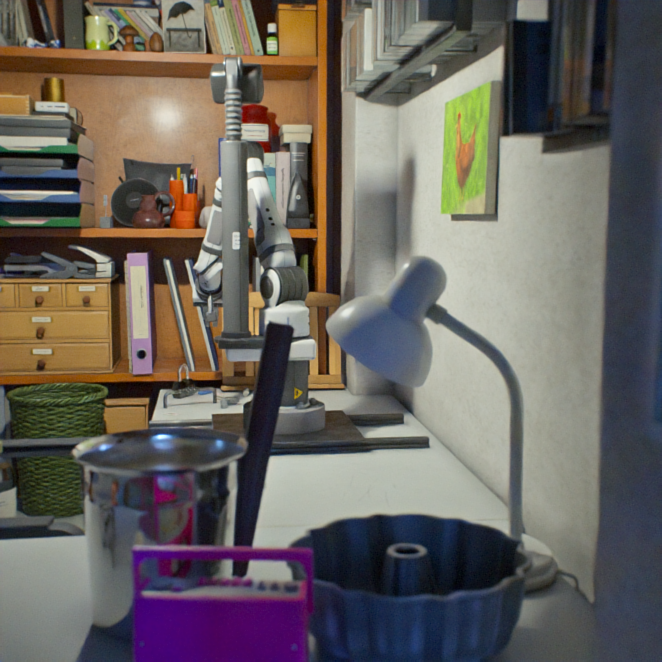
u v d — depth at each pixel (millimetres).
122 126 2771
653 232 696
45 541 1388
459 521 1161
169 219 2682
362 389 2507
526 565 1012
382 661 958
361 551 1167
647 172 705
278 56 2532
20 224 2433
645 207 708
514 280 1517
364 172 2444
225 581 937
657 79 691
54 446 1952
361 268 2471
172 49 2501
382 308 1253
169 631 910
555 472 1352
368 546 1167
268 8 2783
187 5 2511
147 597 910
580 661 1025
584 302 1239
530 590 1210
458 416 1867
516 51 1066
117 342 2727
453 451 1910
